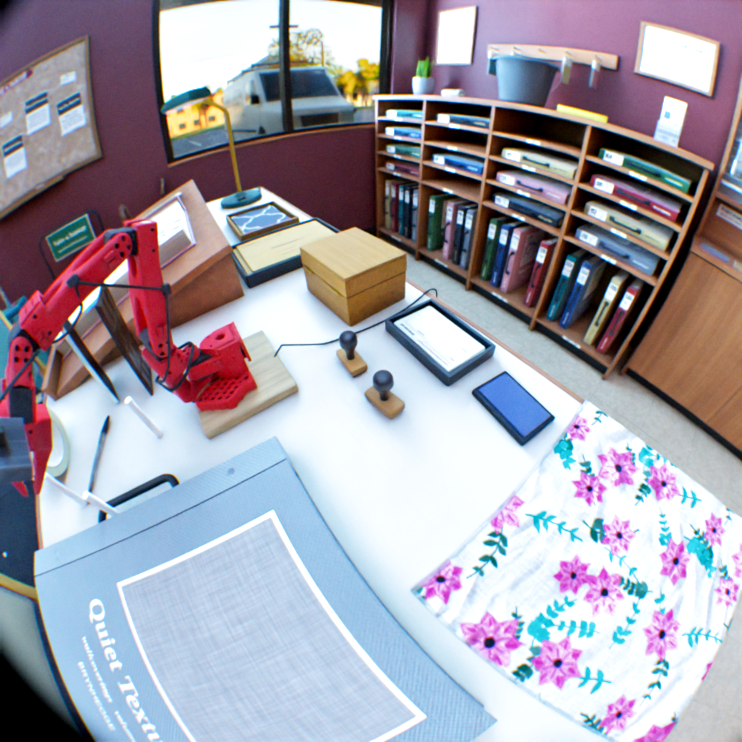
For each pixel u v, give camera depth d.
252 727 0.074
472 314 1.778
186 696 0.075
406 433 0.358
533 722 0.113
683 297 1.038
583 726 0.096
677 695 0.086
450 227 1.885
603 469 0.321
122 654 0.077
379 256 0.489
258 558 0.194
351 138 1.846
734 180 0.834
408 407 0.387
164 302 0.242
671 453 1.089
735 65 0.549
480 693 0.145
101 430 0.280
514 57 1.032
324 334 0.480
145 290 0.221
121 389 0.349
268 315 0.508
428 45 1.690
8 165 0.394
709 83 0.698
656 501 0.281
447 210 1.838
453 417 0.379
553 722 0.109
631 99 1.047
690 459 1.053
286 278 0.600
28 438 0.110
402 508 0.289
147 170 1.085
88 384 0.340
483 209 1.603
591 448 0.345
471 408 0.391
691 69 0.728
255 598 0.167
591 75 1.056
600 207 1.157
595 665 0.150
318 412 0.371
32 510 0.489
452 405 0.393
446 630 0.195
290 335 0.473
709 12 0.467
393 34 1.521
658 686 0.107
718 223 0.975
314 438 0.343
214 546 0.192
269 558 0.196
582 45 1.049
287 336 0.471
